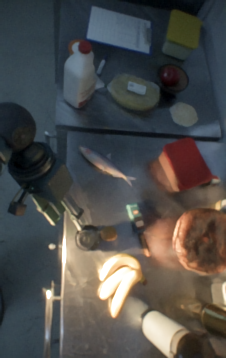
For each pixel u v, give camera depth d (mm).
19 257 1496
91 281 734
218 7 1137
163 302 756
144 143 936
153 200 864
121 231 804
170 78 950
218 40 1127
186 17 1094
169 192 888
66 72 778
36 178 429
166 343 554
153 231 826
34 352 1353
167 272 790
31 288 1454
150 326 656
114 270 728
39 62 2009
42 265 1508
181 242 706
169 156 834
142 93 942
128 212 830
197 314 725
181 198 889
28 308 1417
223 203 859
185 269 805
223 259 740
